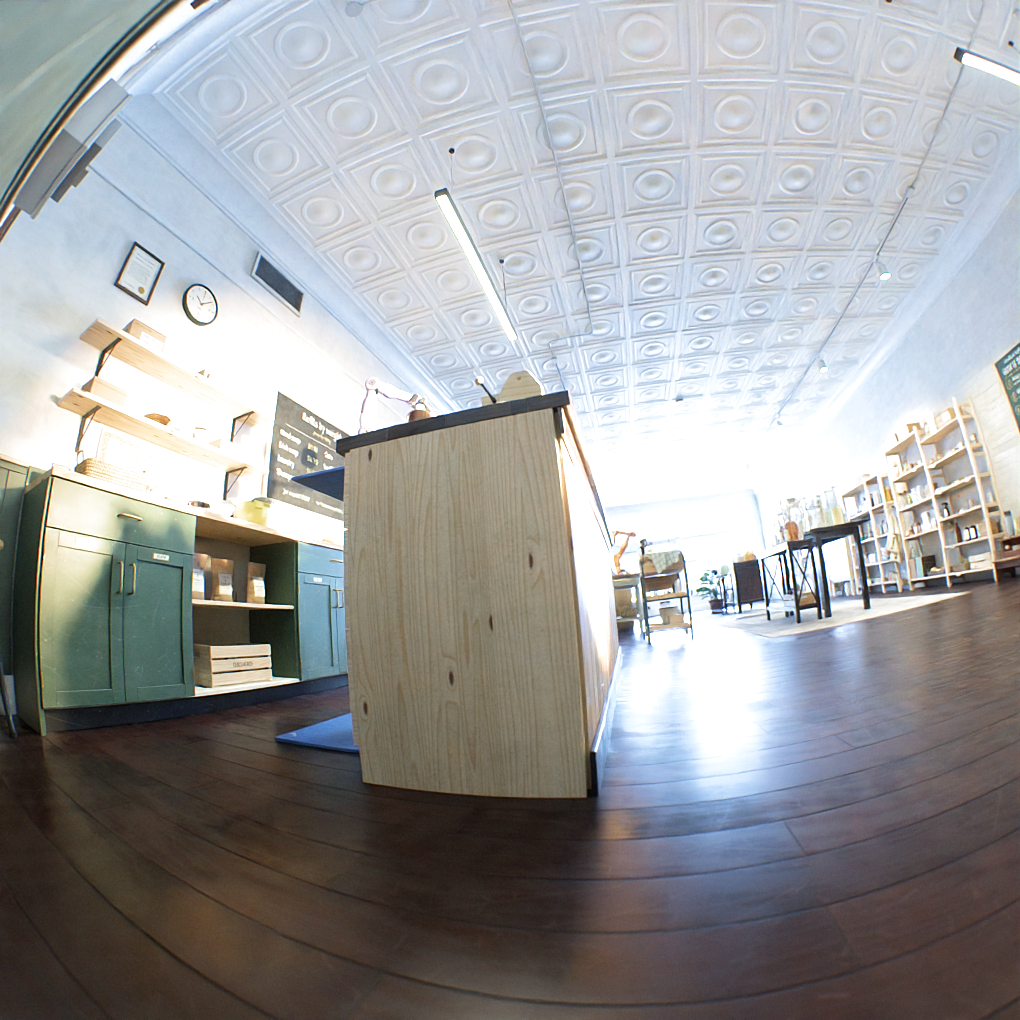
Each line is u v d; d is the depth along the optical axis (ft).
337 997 0.818
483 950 1.151
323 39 4.347
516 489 3.250
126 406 5.343
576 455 3.929
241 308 8.037
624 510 41.805
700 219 9.436
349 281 11.121
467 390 18.331
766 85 5.264
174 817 1.923
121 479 4.477
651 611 39.460
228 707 5.520
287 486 9.324
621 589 26.047
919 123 4.700
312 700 6.751
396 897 1.516
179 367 5.805
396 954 1.103
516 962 1.073
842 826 1.484
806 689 4.328
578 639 2.971
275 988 0.792
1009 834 0.741
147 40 1.121
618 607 24.876
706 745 3.310
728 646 9.718
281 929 1.143
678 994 0.789
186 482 6.546
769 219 9.080
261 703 6.194
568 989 0.905
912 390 13.122
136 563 4.293
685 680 6.481
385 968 1.012
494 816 2.462
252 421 8.102
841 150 6.315
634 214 9.441
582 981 0.938
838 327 13.613
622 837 2.007
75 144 1.273
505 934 1.253
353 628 3.381
